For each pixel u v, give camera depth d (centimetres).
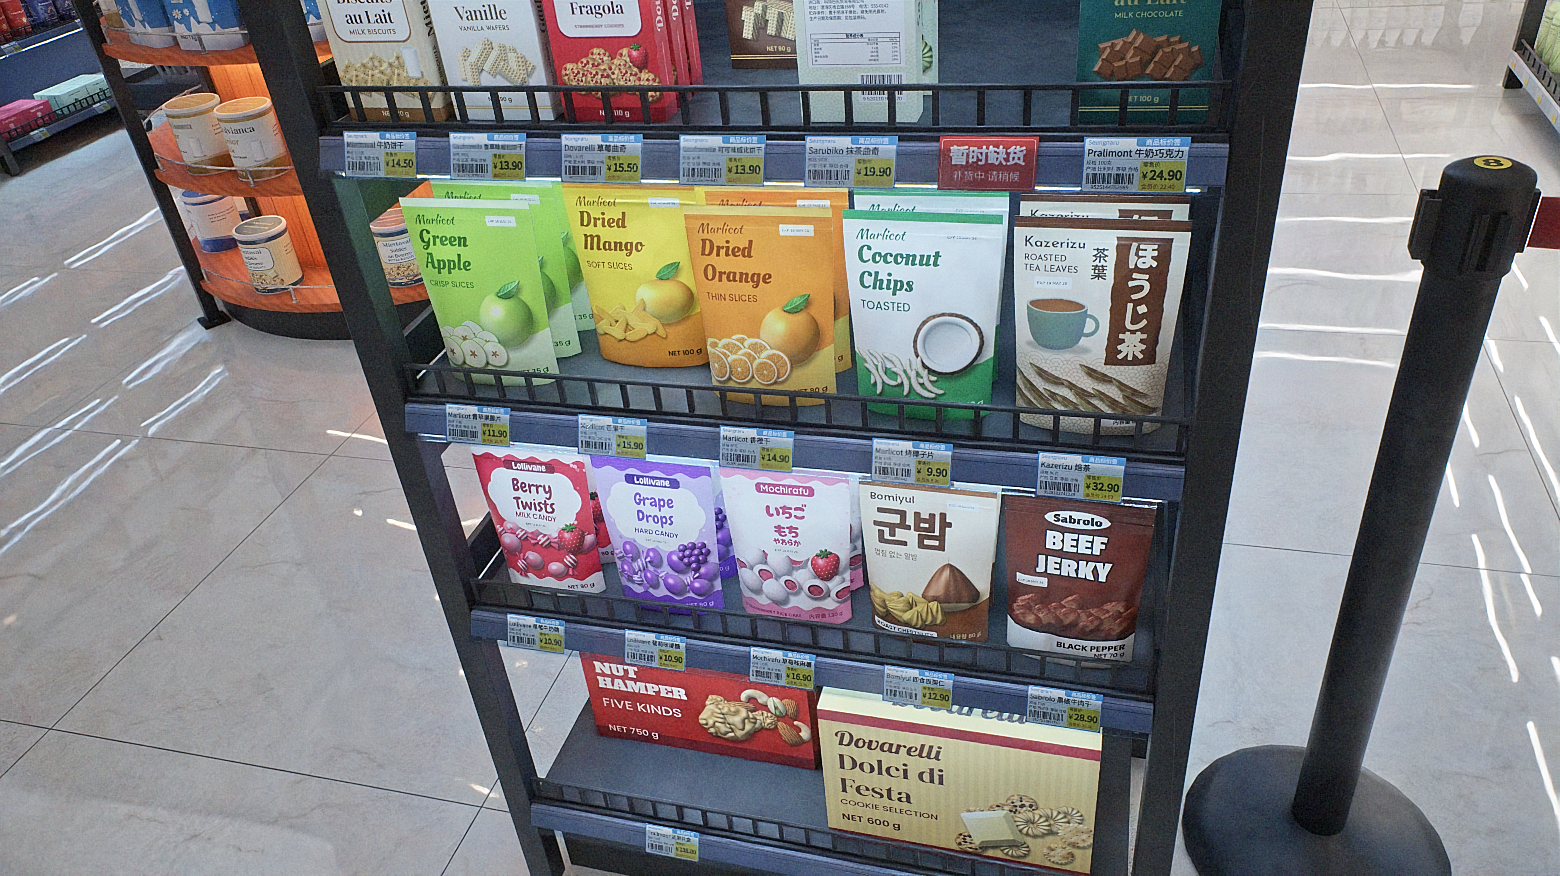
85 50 508.8
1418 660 177.8
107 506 246.8
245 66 281.6
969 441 98.2
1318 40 433.7
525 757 144.4
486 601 128.4
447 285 110.1
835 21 84.0
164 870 166.8
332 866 164.4
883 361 100.2
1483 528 201.3
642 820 142.6
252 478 250.7
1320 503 210.7
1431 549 198.0
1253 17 73.5
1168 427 97.4
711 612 119.3
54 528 241.7
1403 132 352.1
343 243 104.2
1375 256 287.8
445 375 116.6
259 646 204.9
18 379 300.0
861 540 131.9
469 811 170.1
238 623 210.7
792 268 99.4
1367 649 129.5
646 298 110.5
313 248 307.4
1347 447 224.0
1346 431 228.3
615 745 153.1
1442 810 155.7
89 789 181.0
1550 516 202.3
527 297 108.5
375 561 222.2
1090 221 89.7
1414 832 149.8
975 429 97.8
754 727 145.1
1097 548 106.3
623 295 111.2
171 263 356.0
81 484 255.0
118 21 285.5
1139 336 92.4
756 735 145.9
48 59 492.2
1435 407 111.6
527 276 107.5
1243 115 76.9
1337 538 202.4
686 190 104.4
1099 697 109.5
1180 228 88.0
